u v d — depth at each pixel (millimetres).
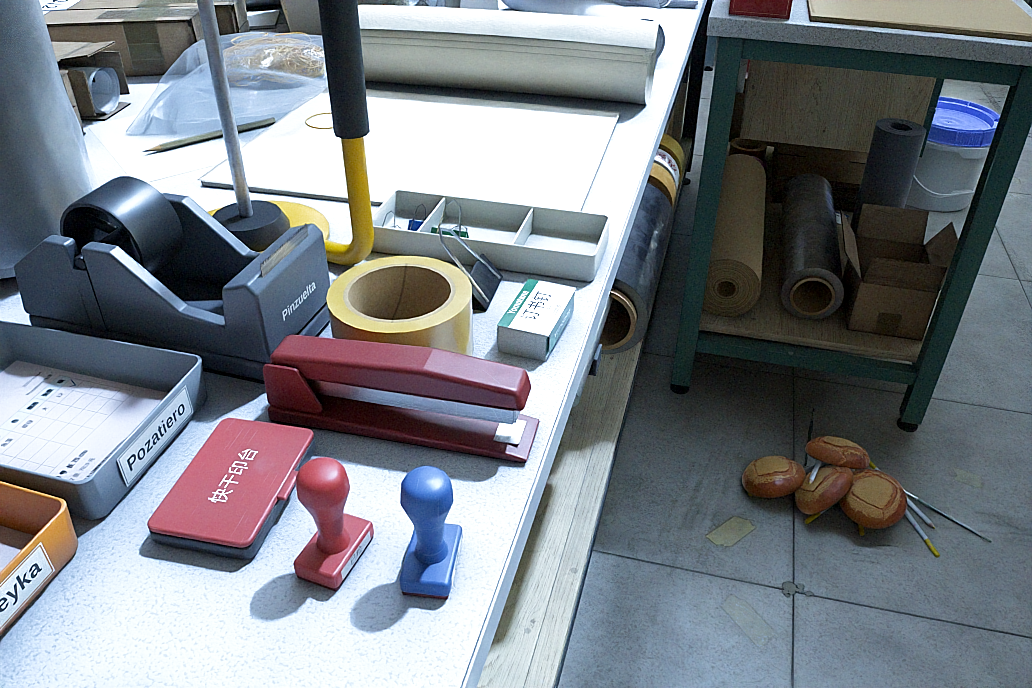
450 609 414
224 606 414
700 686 1203
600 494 1302
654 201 1168
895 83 1895
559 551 1208
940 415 1705
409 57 1016
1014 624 1284
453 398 489
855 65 1309
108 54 995
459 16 1002
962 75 1273
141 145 909
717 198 1492
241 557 434
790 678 1212
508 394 478
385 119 957
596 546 1420
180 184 825
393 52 1017
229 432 498
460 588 424
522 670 1048
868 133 1976
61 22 1069
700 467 1579
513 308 597
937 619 1296
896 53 1282
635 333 1019
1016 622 1287
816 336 1659
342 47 566
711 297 1697
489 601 418
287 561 438
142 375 553
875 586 1349
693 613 1308
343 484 402
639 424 1681
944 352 1542
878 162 1820
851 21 1270
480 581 428
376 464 499
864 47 1265
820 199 1900
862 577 1364
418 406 505
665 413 1709
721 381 1797
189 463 477
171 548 444
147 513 464
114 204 549
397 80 1054
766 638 1269
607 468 1350
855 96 1936
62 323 589
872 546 1419
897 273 1567
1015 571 1371
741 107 2506
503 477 490
